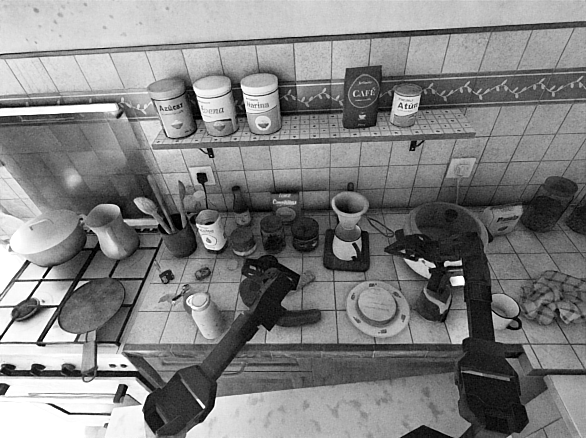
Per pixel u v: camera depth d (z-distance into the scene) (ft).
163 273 3.597
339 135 3.092
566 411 2.636
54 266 4.115
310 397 3.182
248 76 3.016
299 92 3.267
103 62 3.110
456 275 3.223
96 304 3.519
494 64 3.031
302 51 2.995
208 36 2.956
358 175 3.983
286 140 3.100
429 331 3.101
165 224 3.500
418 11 2.776
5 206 4.507
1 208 4.537
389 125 3.173
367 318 3.179
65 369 3.371
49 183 4.194
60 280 3.861
